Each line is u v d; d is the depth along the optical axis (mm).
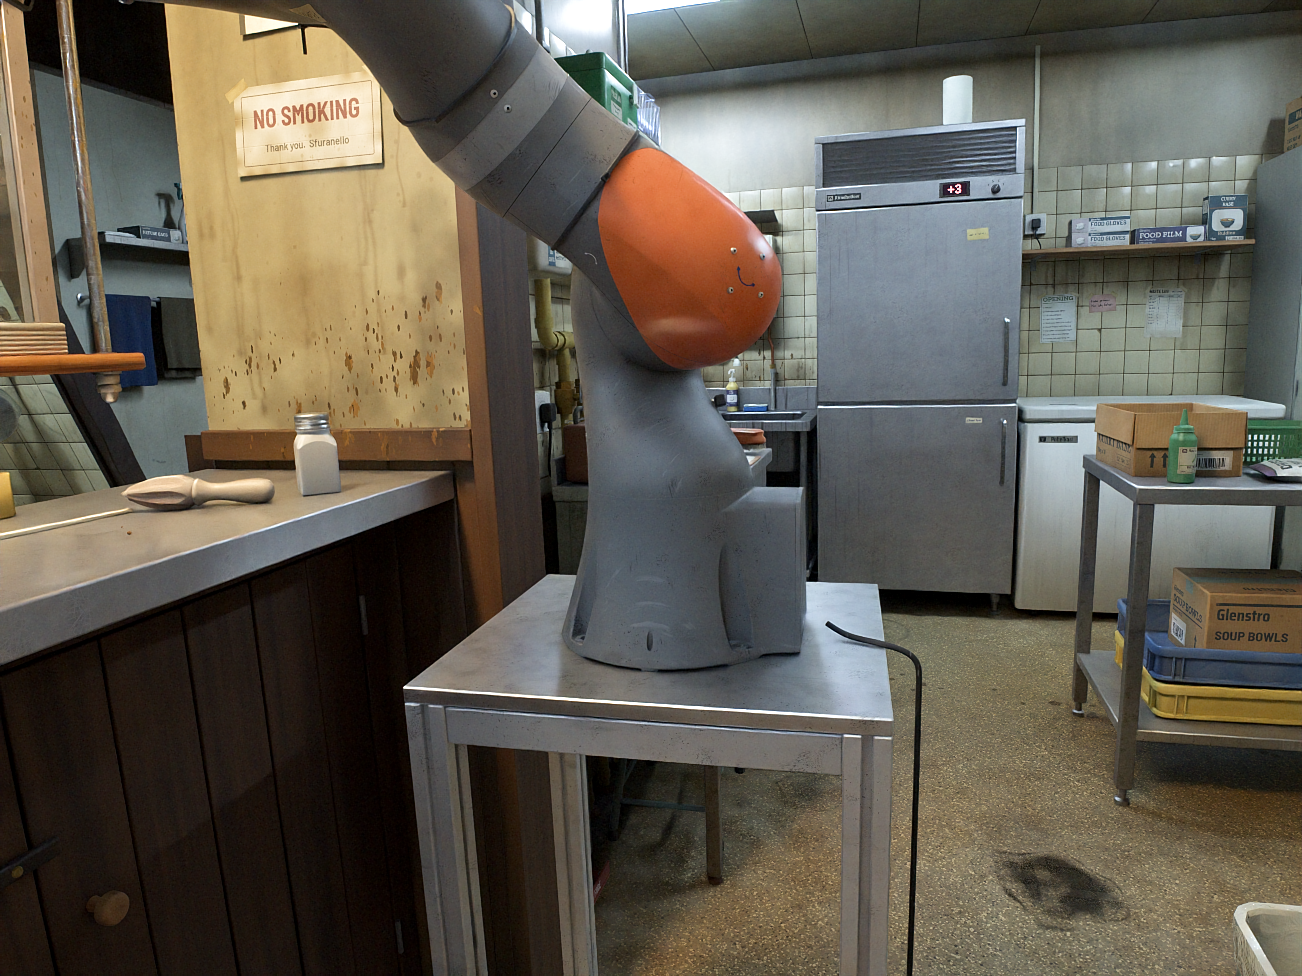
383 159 1083
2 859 666
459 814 770
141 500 882
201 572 712
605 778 2081
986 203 2981
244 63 1116
